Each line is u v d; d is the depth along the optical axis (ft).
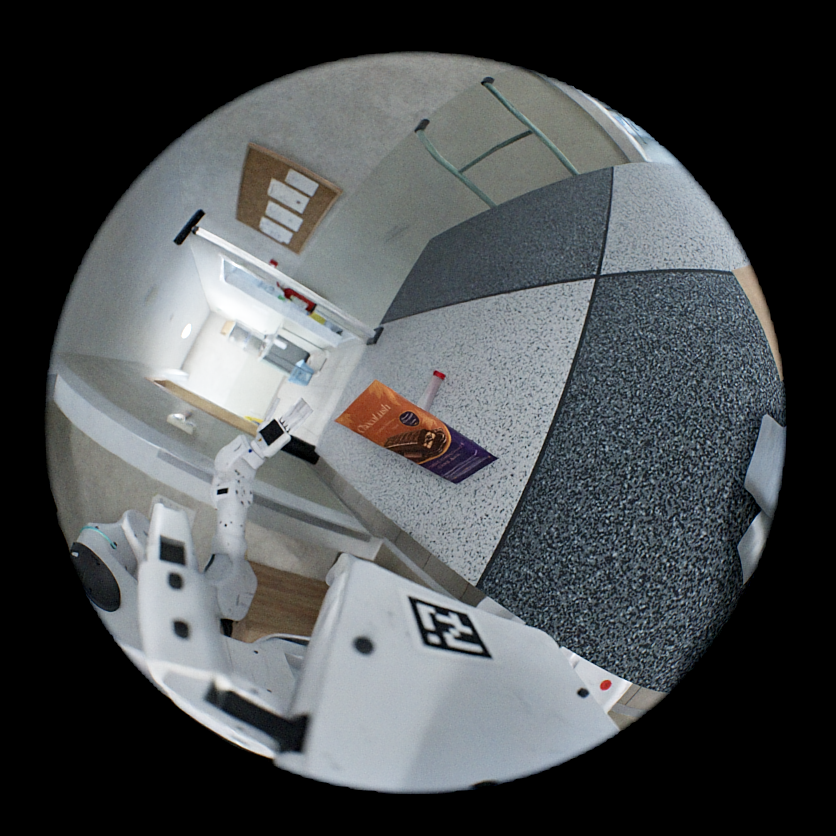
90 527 0.766
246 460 2.509
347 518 6.524
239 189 5.126
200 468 4.384
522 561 1.067
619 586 0.748
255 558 5.845
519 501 1.204
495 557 1.165
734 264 0.629
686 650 0.424
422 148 3.241
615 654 0.627
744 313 0.608
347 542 5.816
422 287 3.000
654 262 1.050
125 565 0.896
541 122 2.091
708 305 0.779
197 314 17.991
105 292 4.690
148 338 10.537
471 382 1.770
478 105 2.189
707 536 0.581
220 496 2.307
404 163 3.644
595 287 1.311
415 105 2.455
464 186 3.724
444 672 0.181
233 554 2.017
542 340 1.471
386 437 1.216
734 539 0.486
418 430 1.194
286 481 6.955
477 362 1.806
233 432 9.197
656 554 0.701
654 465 0.829
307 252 7.536
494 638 0.260
